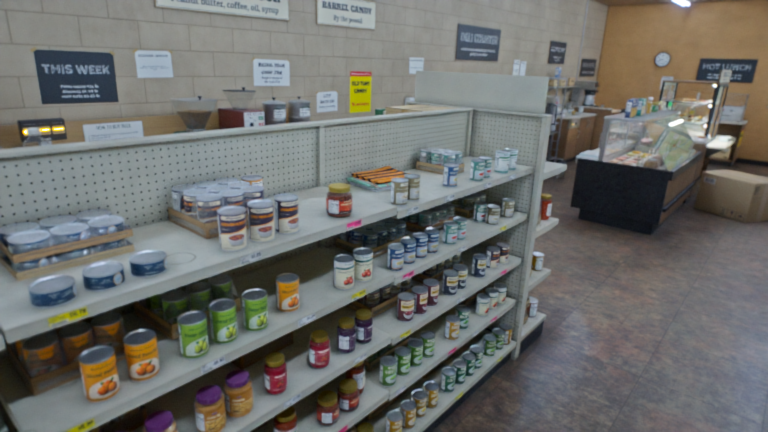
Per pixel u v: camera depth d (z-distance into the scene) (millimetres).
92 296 1074
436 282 2283
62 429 1067
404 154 2502
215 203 1431
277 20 4549
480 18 7181
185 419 1494
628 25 10948
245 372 1526
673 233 5595
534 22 8525
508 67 8171
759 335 3475
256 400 1588
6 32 3065
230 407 1493
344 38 5234
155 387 1213
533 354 3152
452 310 2822
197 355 1325
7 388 1189
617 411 2654
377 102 5868
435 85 3078
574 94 10418
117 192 1459
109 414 1139
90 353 1157
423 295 2173
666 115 6021
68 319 1020
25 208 1289
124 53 3612
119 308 1544
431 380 2638
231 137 1712
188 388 1634
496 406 2661
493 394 2757
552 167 2921
